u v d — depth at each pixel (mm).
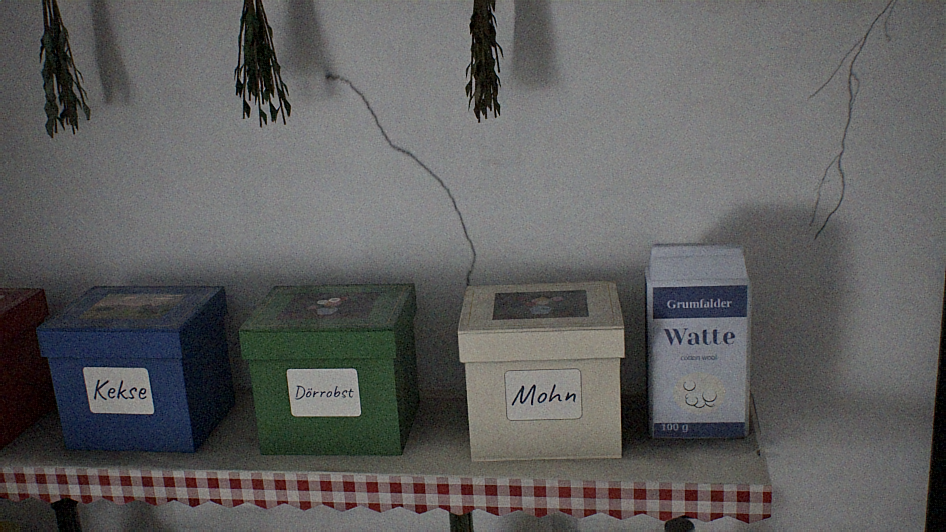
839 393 1216
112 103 1242
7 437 1226
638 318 1225
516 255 1224
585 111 1160
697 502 1062
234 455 1169
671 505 1067
